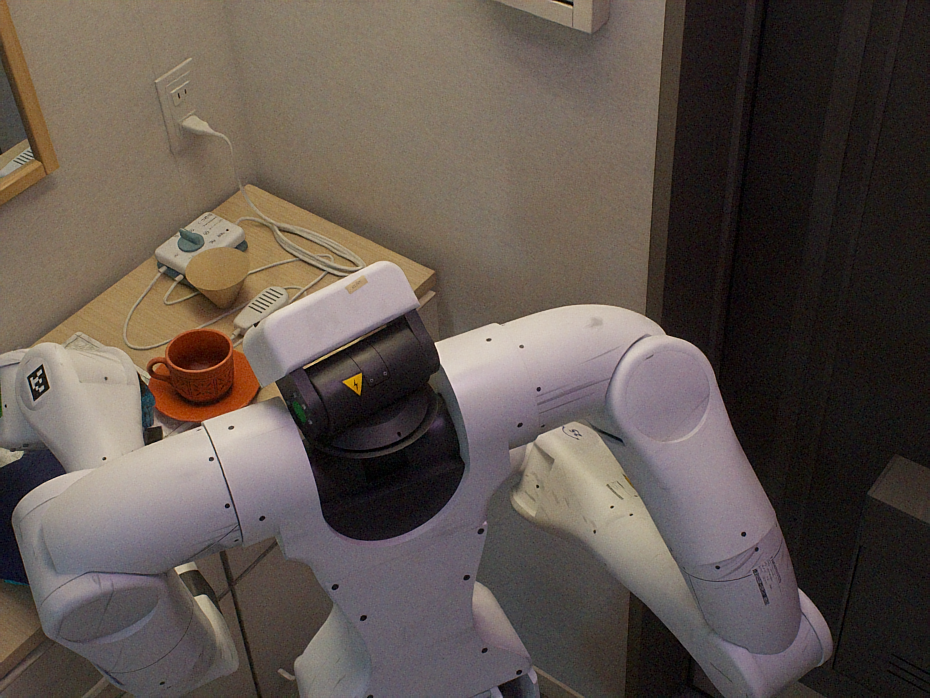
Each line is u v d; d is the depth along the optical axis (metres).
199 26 1.952
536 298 1.924
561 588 2.339
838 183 1.693
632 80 1.587
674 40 1.508
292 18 1.895
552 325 1.139
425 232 1.992
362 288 1.081
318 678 1.269
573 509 1.409
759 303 1.891
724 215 1.802
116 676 1.165
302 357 1.053
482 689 1.282
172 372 1.775
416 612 1.192
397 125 1.890
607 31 1.568
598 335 1.137
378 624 1.181
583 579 2.279
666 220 1.671
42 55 1.756
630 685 2.368
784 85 1.659
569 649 2.443
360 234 2.094
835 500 2.031
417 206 1.968
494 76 1.720
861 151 1.648
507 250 1.901
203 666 1.238
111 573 1.052
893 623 1.978
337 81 1.915
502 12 1.650
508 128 1.758
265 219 2.055
